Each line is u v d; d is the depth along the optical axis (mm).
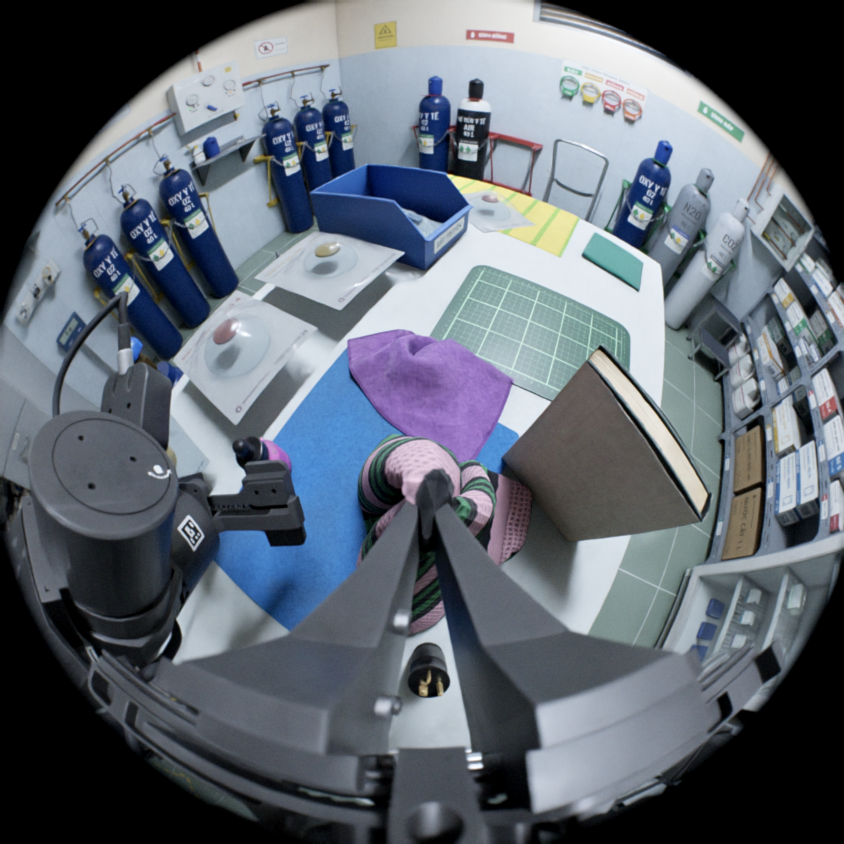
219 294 1671
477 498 151
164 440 114
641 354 410
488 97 1082
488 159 1596
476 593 52
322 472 328
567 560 292
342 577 283
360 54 868
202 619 247
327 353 397
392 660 52
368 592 53
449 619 69
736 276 1055
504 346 400
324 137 1431
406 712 220
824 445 337
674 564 1037
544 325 419
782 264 580
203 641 233
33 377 427
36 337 448
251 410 363
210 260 1401
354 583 55
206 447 341
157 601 59
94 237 542
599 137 993
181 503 127
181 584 90
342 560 290
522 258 491
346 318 422
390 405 353
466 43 659
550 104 944
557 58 557
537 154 1371
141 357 359
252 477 161
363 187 497
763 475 817
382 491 159
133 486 56
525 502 297
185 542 112
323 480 325
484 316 422
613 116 784
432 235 412
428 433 345
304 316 427
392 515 117
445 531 73
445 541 69
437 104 1139
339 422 352
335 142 1584
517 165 1535
